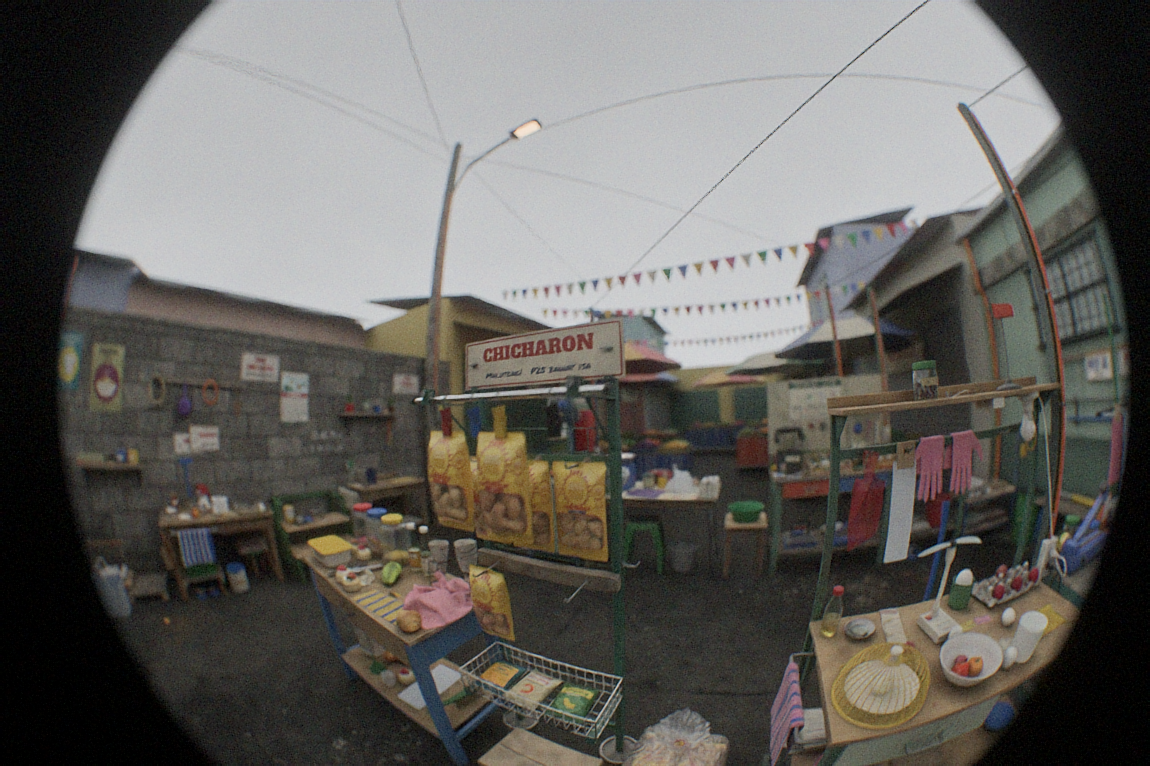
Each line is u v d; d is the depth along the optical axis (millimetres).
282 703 583
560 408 2928
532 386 6495
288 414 2336
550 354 884
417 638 715
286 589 1579
